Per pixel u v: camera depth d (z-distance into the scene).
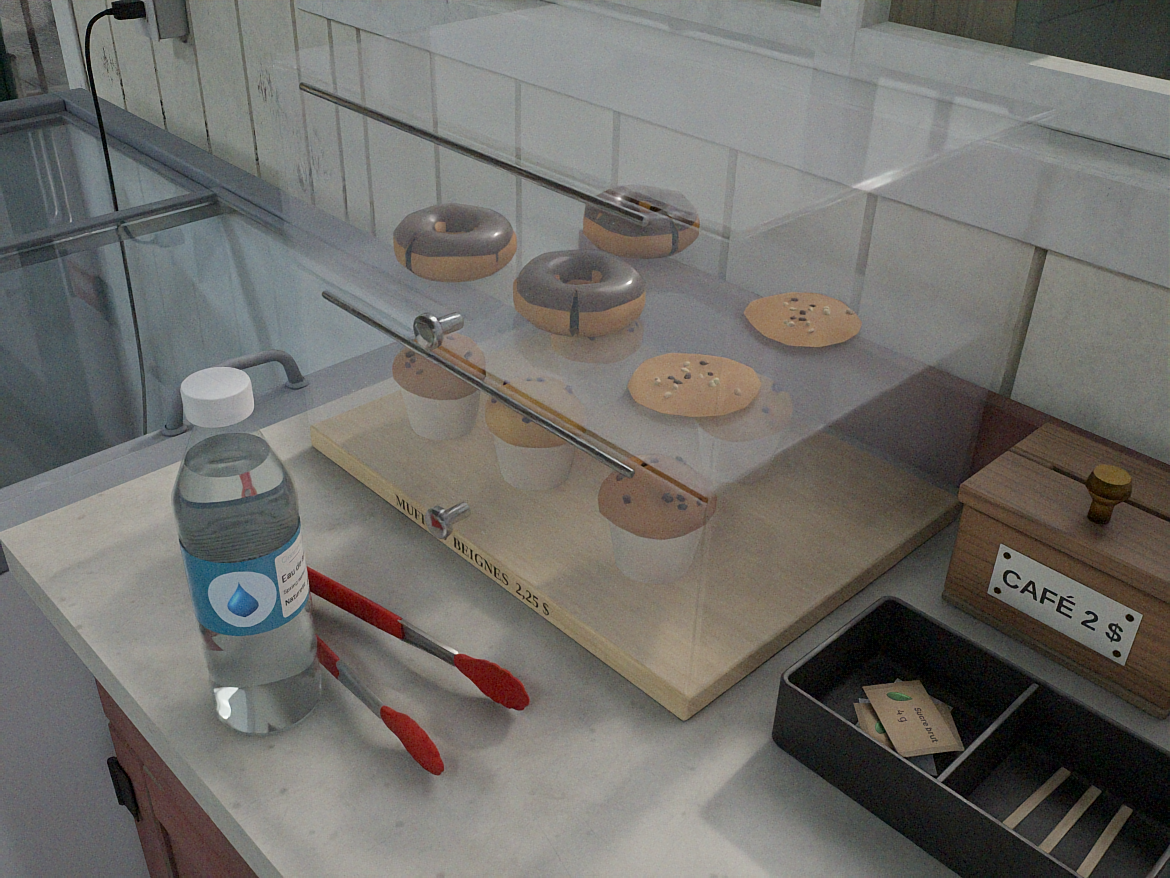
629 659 0.687
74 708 0.941
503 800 0.619
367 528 0.822
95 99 1.596
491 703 0.679
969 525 0.728
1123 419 0.803
